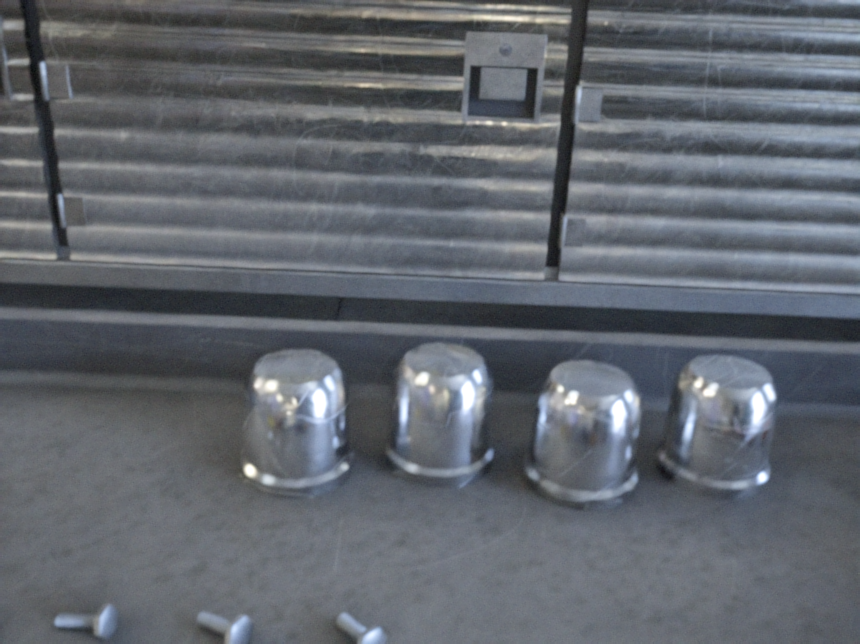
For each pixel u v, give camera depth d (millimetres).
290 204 1965
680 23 1795
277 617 284
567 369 356
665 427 378
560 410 338
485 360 425
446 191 1942
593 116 1869
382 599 294
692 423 356
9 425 389
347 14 1792
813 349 422
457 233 1986
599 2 1781
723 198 1945
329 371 346
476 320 2697
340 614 286
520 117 1887
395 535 327
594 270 2022
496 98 1858
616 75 1839
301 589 297
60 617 274
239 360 426
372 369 428
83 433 386
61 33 1813
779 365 425
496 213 1970
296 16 1794
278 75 1846
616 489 349
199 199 1963
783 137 1888
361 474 365
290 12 1791
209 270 2021
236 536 322
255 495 347
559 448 344
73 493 343
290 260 2021
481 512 343
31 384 426
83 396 418
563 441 341
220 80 1848
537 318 2734
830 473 381
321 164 1923
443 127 1884
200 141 1903
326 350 424
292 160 1918
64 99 1871
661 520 343
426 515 340
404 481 361
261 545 318
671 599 300
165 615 282
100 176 1935
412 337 421
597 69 1833
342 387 346
